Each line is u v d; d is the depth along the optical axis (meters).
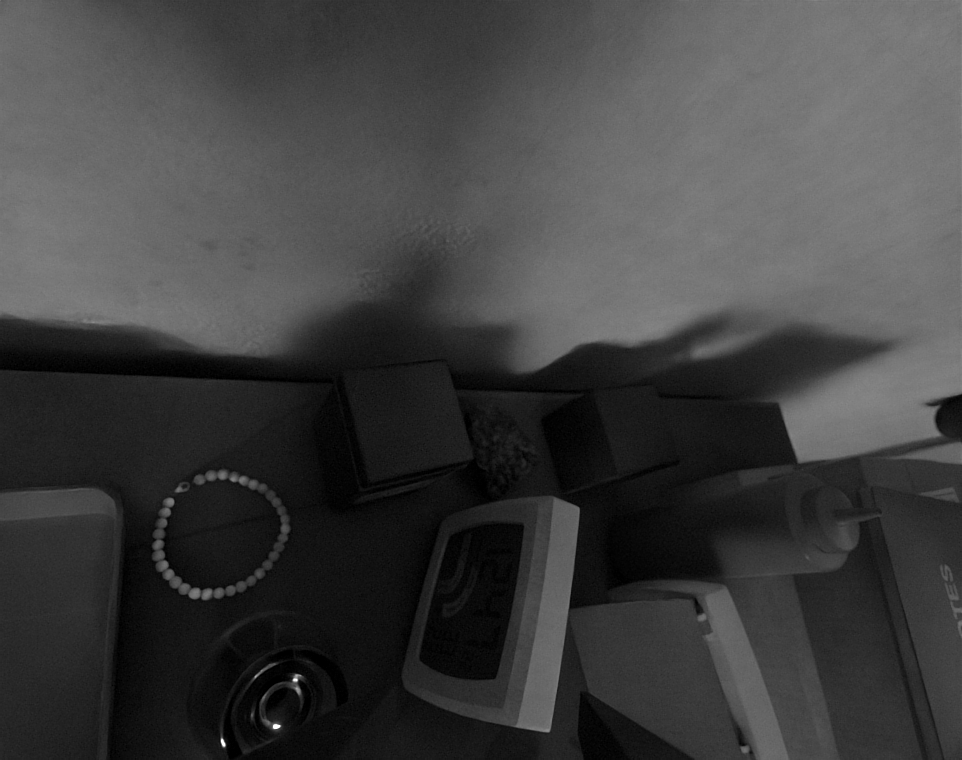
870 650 0.329
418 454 0.270
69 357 0.309
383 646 0.313
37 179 0.185
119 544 0.232
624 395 0.380
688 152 0.217
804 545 0.283
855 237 0.302
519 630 0.241
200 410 0.311
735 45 0.172
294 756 0.087
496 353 0.393
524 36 0.159
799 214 0.272
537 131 0.195
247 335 0.314
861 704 0.330
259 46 0.151
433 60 0.163
